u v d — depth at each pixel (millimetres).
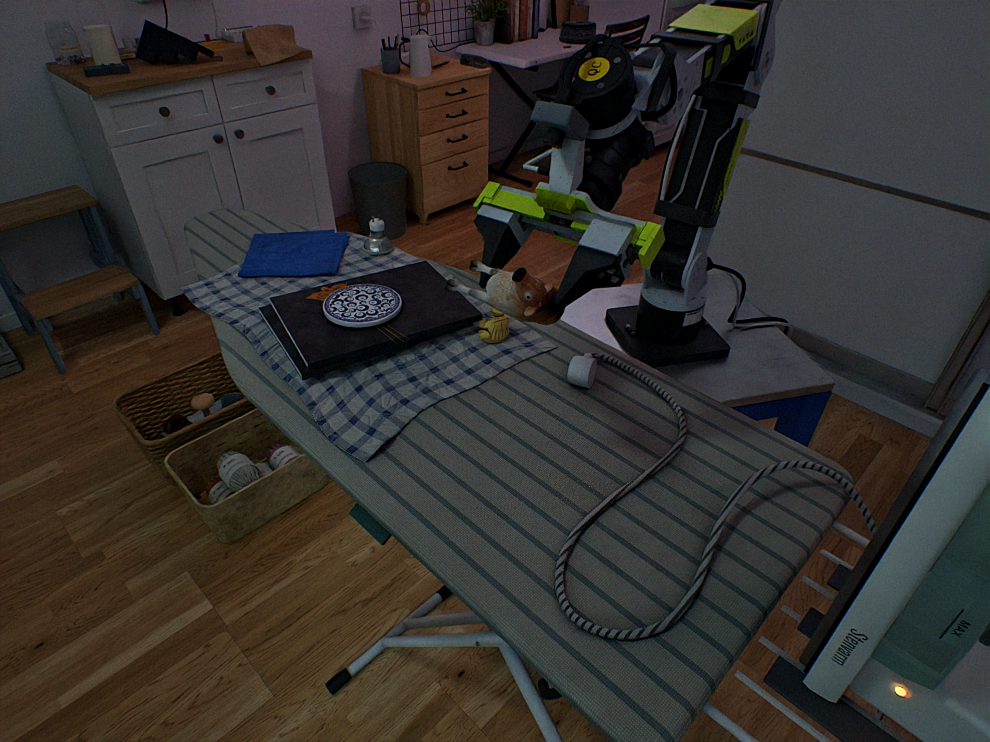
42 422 1954
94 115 1929
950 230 1708
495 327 792
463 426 685
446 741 1246
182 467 1661
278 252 983
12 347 2259
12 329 2348
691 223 826
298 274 928
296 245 1002
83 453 1852
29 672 1344
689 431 683
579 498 607
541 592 527
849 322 2010
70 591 1496
